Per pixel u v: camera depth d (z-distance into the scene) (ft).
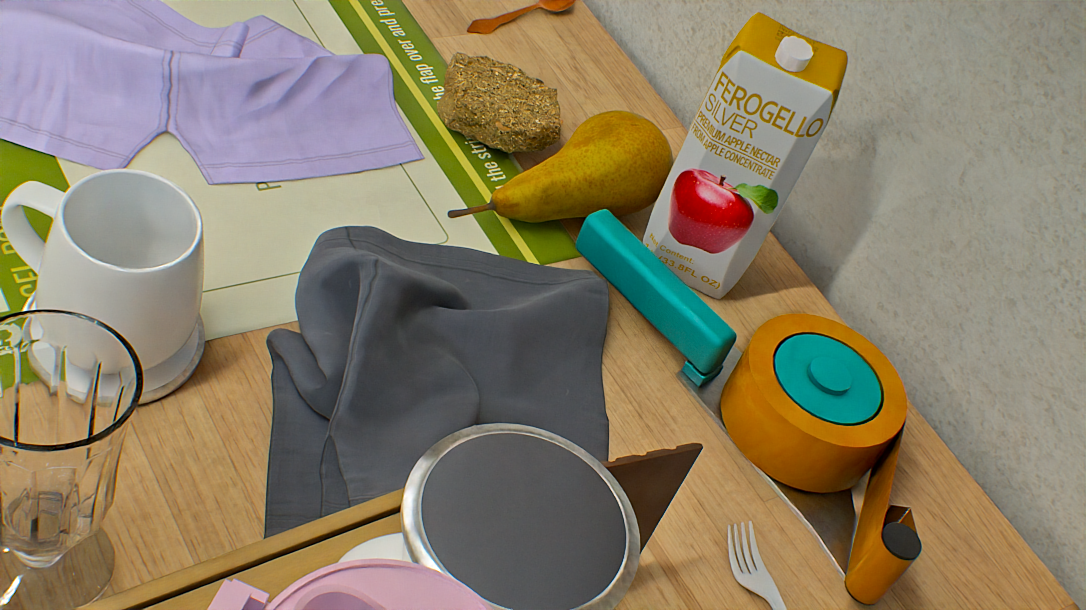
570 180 3.090
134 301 2.335
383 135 3.218
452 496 1.822
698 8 3.578
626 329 3.032
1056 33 2.719
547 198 3.082
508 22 3.693
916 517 2.906
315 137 3.144
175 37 3.232
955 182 3.000
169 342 2.460
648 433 2.844
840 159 3.269
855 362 2.910
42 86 2.995
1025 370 2.948
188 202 2.430
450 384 2.699
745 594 2.639
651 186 3.150
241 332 2.707
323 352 2.606
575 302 2.919
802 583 2.697
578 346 2.906
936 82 2.988
